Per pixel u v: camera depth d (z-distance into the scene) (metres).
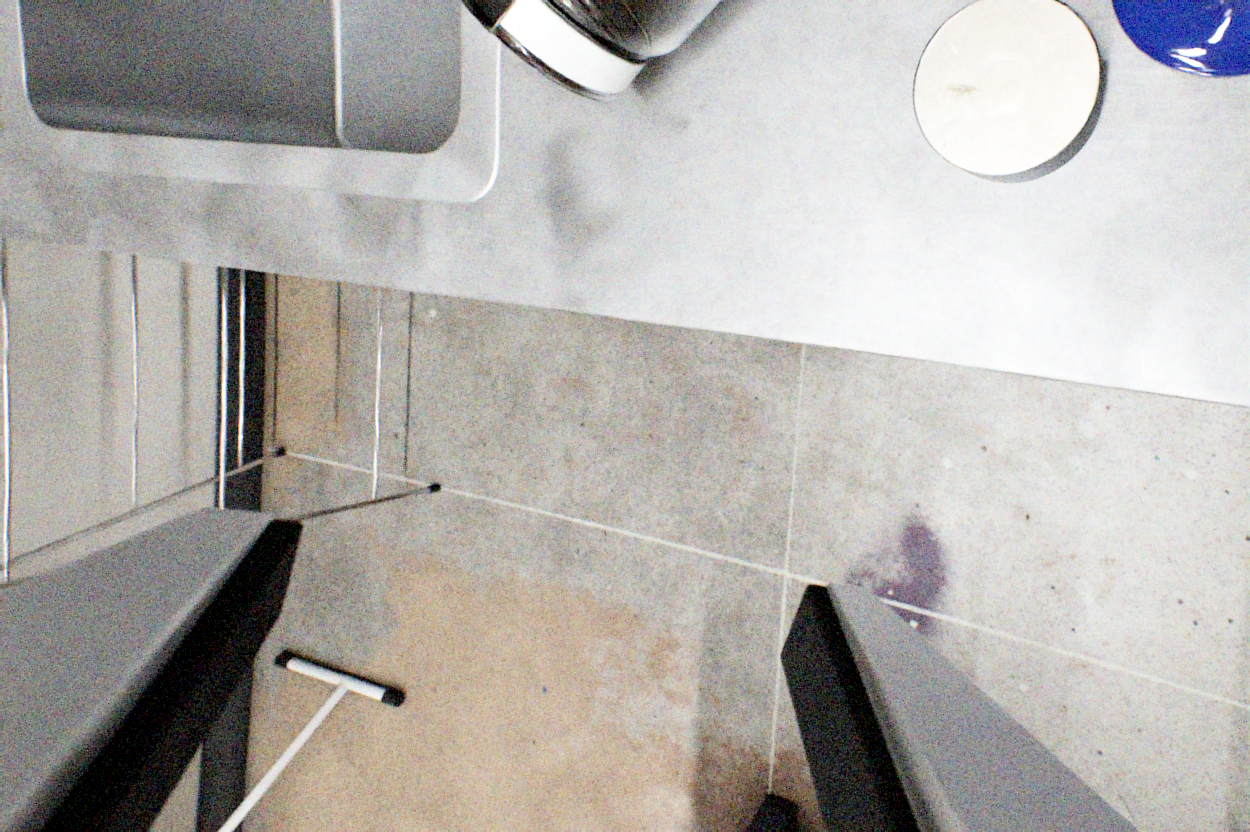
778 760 1.479
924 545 1.338
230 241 0.587
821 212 0.410
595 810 1.652
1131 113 0.350
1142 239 0.352
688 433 1.503
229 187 0.583
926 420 1.319
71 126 0.663
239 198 0.580
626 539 1.577
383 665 1.860
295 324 1.892
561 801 1.685
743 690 1.497
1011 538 1.280
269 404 1.946
